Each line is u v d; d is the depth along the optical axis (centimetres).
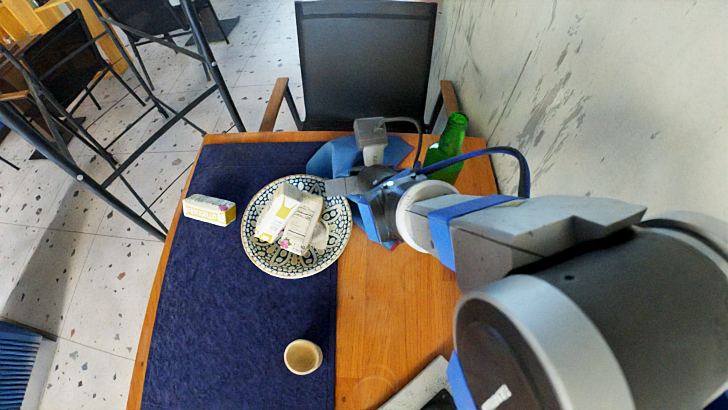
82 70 127.8
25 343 82.1
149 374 37.5
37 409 81.7
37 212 136.6
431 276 47.5
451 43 90.4
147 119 175.5
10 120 35.4
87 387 90.3
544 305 5.3
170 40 206.5
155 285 45.8
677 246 5.8
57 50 105.7
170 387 36.8
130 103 186.8
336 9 82.8
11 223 132.0
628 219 7.2
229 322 42.9
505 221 9.5
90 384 91.2
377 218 28.2
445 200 18.8
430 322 43.6
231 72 197.7
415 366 40.2
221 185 56.4
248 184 56.5
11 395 71.5
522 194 15.4
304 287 46.3
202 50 67.8
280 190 44.1
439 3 259.6
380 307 45.0
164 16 146.9
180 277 46.5
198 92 187.3
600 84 26.9
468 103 76.5
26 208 138.2
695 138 15.9
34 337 86.7
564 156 35.1
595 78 27.6
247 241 47.2
